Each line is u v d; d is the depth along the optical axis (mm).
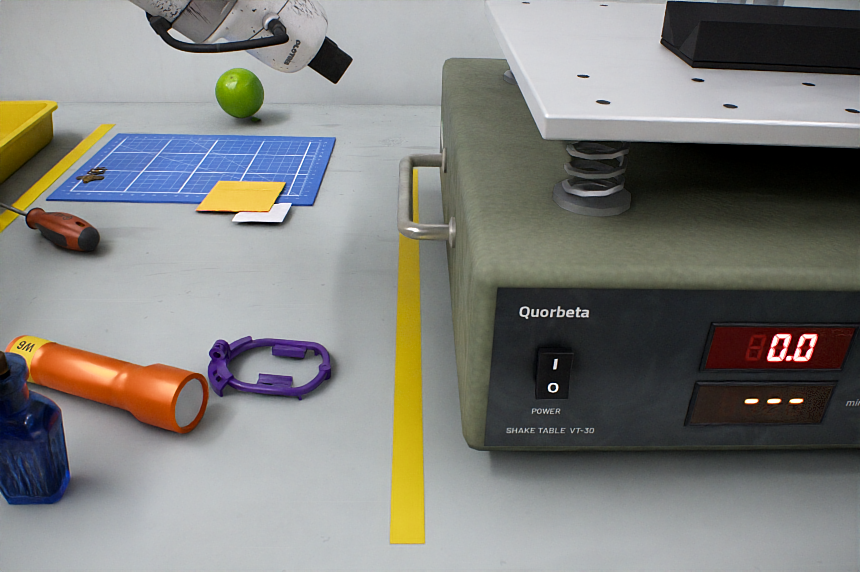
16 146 693
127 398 387
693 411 350
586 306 319
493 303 318
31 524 338
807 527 349
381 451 388
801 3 883
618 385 342
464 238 368
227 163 727
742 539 342
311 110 888
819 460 389
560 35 458
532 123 479
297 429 401
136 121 841
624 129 320
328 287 531
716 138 323
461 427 406
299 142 784
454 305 439
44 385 419
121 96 925
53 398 417
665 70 390
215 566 322
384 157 757
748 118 321
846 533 345
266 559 327
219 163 727
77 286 524
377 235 605
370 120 860
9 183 681
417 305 513
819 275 317
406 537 339
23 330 474
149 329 480
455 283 433
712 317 323
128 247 576
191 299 513
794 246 337
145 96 926
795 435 361
